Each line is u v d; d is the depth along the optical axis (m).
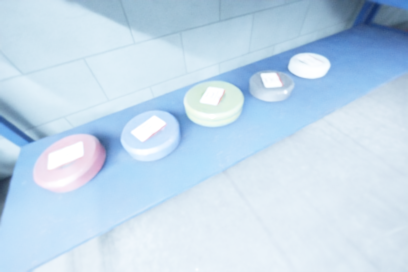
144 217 0.615
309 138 0.786
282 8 0.872
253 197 0.631
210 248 0.537
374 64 0.812
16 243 0.418
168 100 0.754
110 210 0.454
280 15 0.895
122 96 0.787
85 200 0.478
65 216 0.453
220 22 0.769
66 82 0.642
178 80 0.872
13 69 0.547
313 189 0.631
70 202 0.478
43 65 0.577
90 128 0.677
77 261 0.541
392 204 0.575
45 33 0.527
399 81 1.006
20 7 0.468
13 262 0.391
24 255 0.399
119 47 0.648
